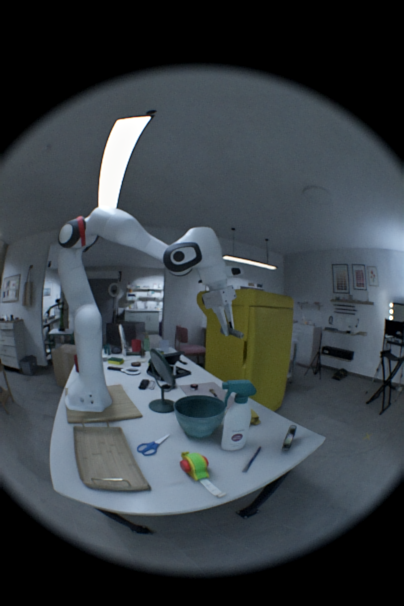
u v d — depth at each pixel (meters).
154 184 1.697
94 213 0.488
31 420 0.967
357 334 2.498
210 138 0.864
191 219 2.833
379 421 0.840
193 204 2.284
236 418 0.459
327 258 3.264
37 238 2.118
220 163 1.282
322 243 2.959
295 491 0.613
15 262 1.894
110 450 0.402
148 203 2.192
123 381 0.963
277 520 0.291
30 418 0.987
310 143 0.486
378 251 1.854
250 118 0.438
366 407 1.379
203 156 1.174
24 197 0.646
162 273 7.661
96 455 0.355
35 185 0.621
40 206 1.239
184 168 1.398
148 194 1.932
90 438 0.428
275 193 1.707
